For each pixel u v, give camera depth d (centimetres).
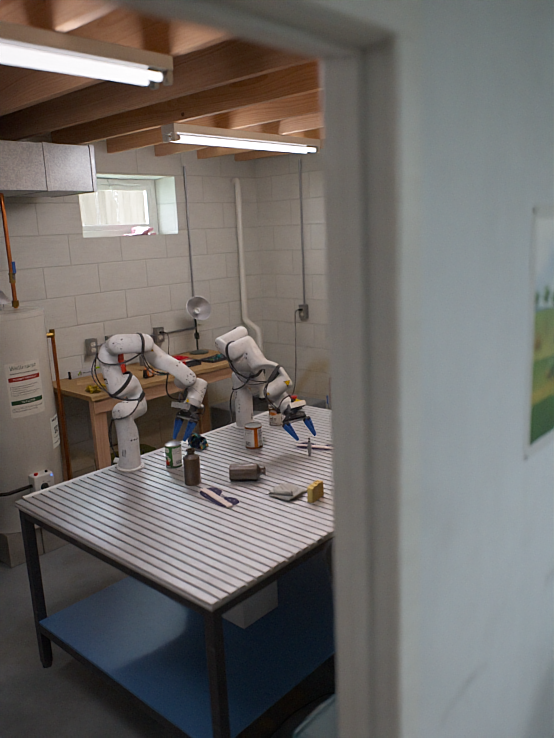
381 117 89.5
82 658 247.1
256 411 512.9
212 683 190.5
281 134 388.5
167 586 195.1
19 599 328.2
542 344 140.2
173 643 250.4
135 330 471.5
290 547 212.6
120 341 276.9
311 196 509.2
